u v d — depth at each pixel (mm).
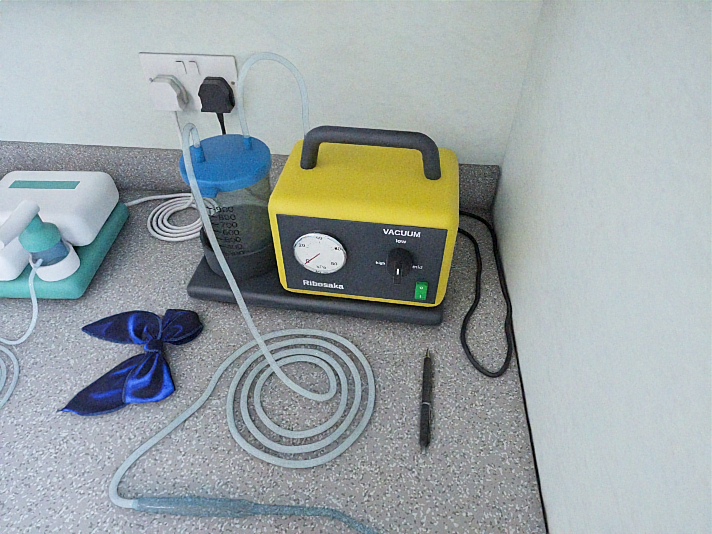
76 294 659
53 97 770
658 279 308
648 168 329
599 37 426
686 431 270
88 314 658
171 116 750
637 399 324
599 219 401
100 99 765
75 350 615
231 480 498
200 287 655
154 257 740
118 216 761
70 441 528
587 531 386
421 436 523
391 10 633
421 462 512
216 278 666
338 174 568
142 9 661
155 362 578
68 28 689
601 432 373
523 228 630
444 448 523
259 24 661
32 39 706
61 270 643
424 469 506
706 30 276
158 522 469
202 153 572
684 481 269
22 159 842
